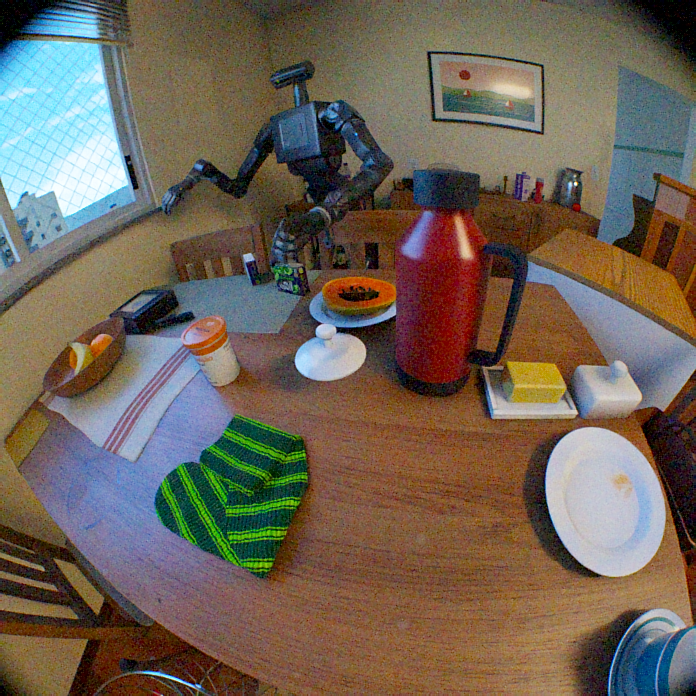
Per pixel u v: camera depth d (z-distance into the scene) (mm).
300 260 2332
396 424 339
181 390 429
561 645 118
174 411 393
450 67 1056
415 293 277
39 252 459
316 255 2242
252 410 381
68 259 532
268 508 258
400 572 210
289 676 140
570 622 131
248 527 244
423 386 354
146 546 230
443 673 131
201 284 803
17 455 319
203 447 338
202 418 377
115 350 472
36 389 487
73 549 426
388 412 354
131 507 267
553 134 1159
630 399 253
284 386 411
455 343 299
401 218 663
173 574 209
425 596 190
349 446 323
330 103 765
